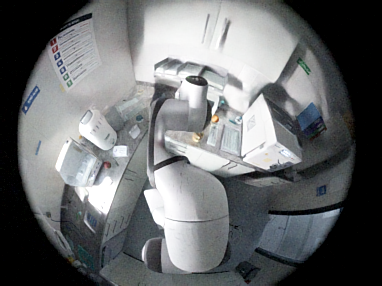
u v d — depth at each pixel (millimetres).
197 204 107
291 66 314
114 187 566
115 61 606
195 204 107
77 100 422
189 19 233
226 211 112
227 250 106
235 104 966
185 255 66
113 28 283
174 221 101
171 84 1027
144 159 1066
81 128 389
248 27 177
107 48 413
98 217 405
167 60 740
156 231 1054
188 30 299
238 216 1272
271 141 464
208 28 264
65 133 382
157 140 187
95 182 539
